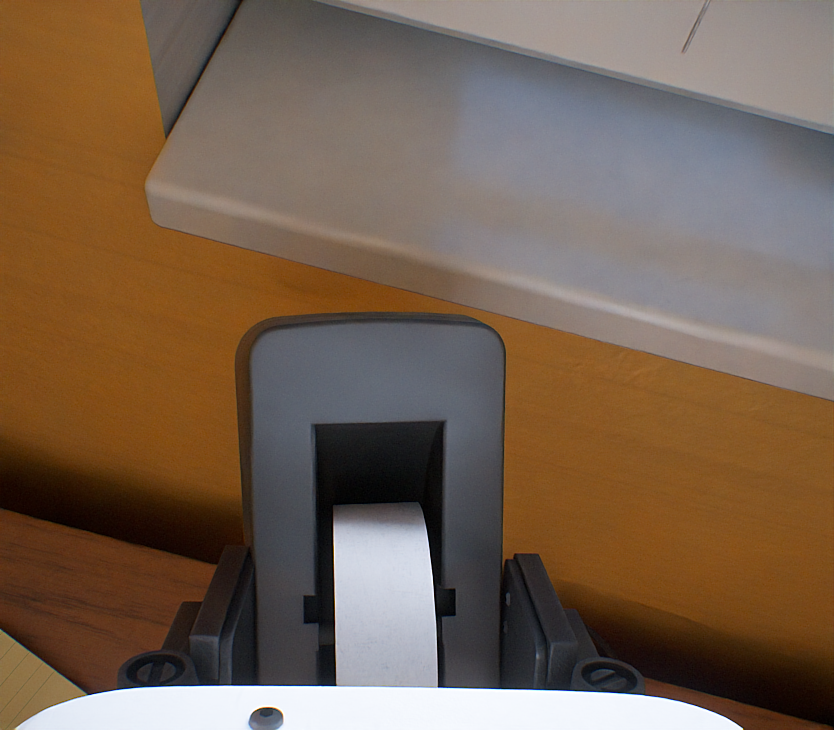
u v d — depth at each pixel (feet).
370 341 0.542
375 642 0.522
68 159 0.872
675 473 1.149
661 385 0.978
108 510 1.875
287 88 0.847
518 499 1.336
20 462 1.730
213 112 0.818
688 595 1.523
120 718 0.340
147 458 1.549
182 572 1.466
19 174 0.912
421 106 0.858
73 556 1.456
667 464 1.133
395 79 0.873
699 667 1.880
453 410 0.562
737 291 0.787
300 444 0.557
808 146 0.900
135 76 0.752
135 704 0.349
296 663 0.585
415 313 0.640
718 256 0.806
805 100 0.735
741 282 0.793
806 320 0.780
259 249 0.806
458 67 0.894
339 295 0.970
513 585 0.573
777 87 0.734
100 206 0.928
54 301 1.130
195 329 1.110
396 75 0.876
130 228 0.950
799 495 1.124
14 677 1.327
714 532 1.278
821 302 0.793
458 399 0.560
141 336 1.159
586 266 0.779
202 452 1.465
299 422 0.553
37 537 1.465
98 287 1.074
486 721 0.348
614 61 0.738
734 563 1.358
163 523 1.865
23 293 1.131
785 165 0.881
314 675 0.587
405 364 0.549
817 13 0.718
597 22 0.732
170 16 0.749
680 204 0.834
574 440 1.134
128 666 0.456
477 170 0.823
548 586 0.556
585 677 0.481
